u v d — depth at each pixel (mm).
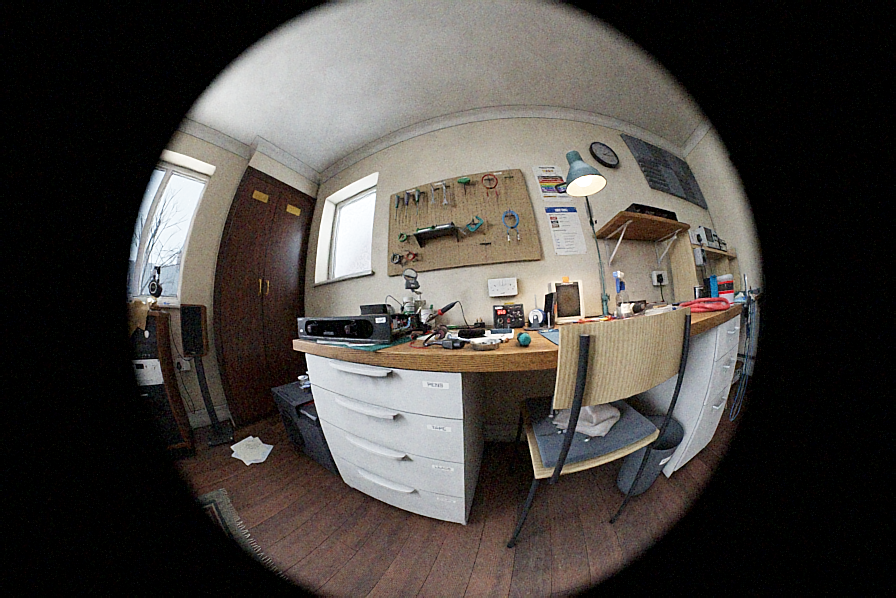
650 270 650
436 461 359
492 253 936
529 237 881
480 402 660
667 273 591
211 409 321
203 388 316
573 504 292
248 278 851
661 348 172
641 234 594
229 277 678
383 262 1154
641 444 175
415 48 347
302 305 1397
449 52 397
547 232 872
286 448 589
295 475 422
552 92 598
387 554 170
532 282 893
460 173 1026
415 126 1089
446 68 537
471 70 549
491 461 717
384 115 918
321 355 468
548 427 395
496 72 542
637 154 568
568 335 242
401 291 1105
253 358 839
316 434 549
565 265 841
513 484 524
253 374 806
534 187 891
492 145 968
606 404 370
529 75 505
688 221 447
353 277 1196
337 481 498
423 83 662
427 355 368
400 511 400
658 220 404
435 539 267
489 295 917
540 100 716
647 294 660
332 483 473
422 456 373
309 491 365
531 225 878
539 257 864
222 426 382
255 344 880
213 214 496
